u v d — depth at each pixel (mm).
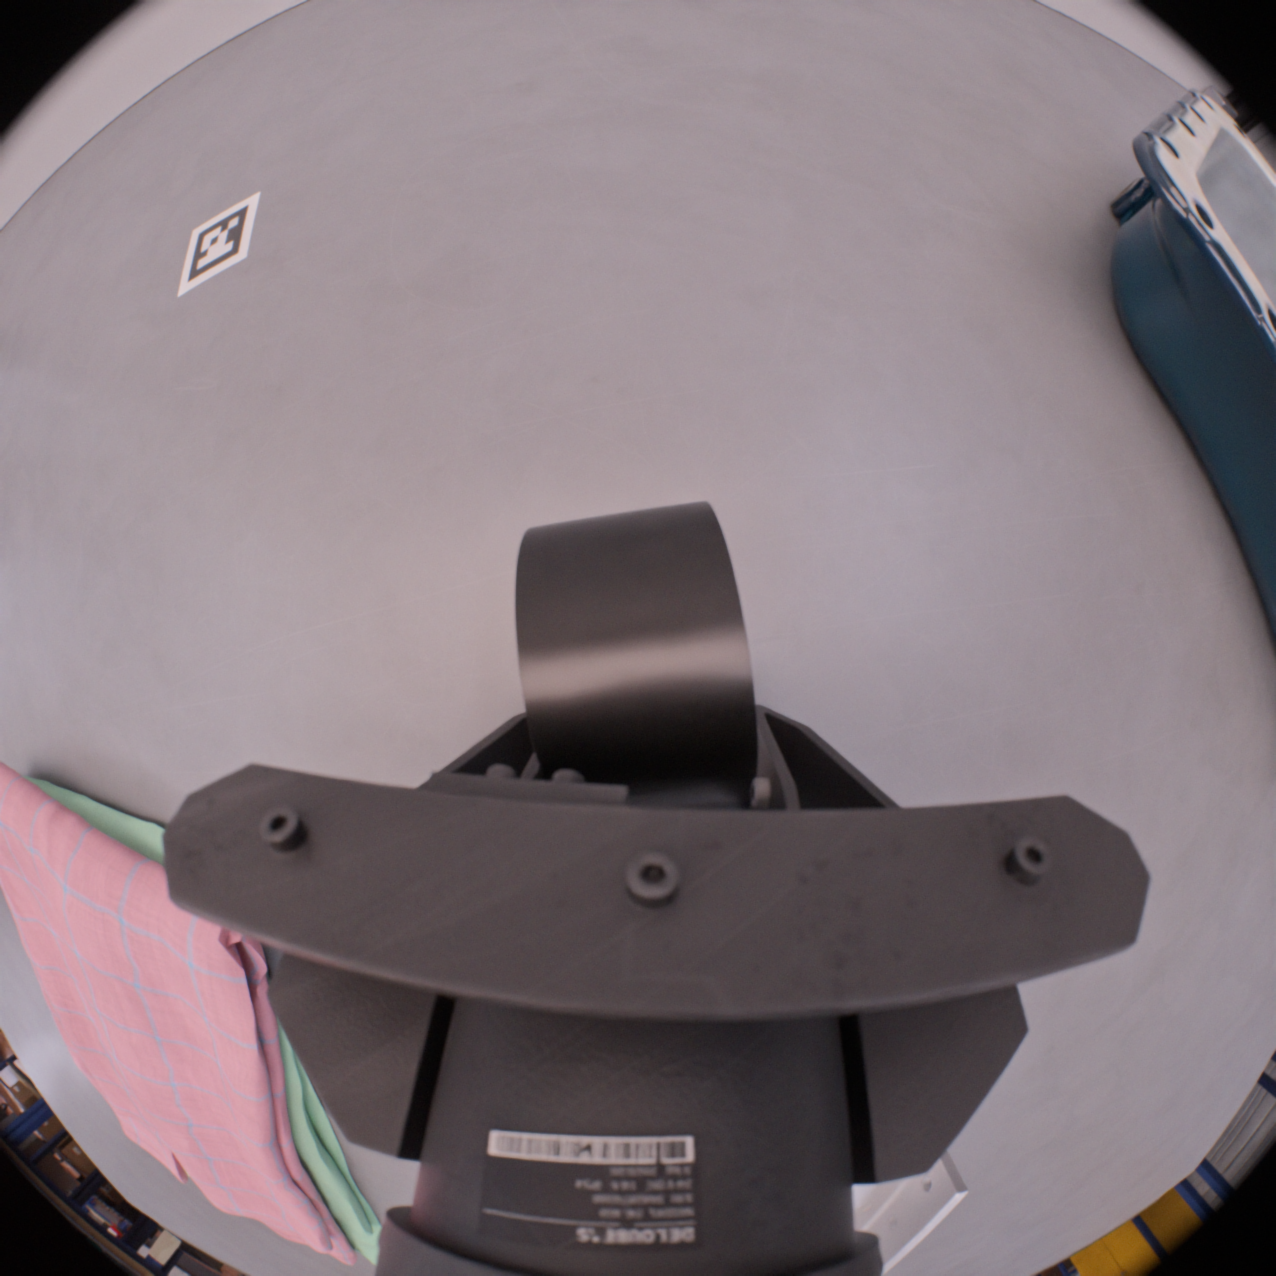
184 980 124
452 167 142
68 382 150
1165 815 148
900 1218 139
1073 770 148
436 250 145
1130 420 141
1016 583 146
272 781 52
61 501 153
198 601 153
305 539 151
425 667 152
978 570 146
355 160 142
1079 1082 156
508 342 146
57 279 147
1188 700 145
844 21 131
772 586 148
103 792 159
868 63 134
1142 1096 157
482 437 148
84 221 144
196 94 138
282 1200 136
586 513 148
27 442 152
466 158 142
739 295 143
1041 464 143
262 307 147
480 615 150
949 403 143
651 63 137
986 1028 53
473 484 149
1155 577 144
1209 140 54
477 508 149
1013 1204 163
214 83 138
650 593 87
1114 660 146
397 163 142
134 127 139
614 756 87
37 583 156
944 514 145
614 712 85
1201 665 144
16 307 148
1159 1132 160
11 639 158
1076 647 146
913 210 139
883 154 138
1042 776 149
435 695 152
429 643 151
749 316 144
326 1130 164
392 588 151
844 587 147
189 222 145
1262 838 147
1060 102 129
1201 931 150
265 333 147
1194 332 97
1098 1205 166
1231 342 84
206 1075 135
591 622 86
